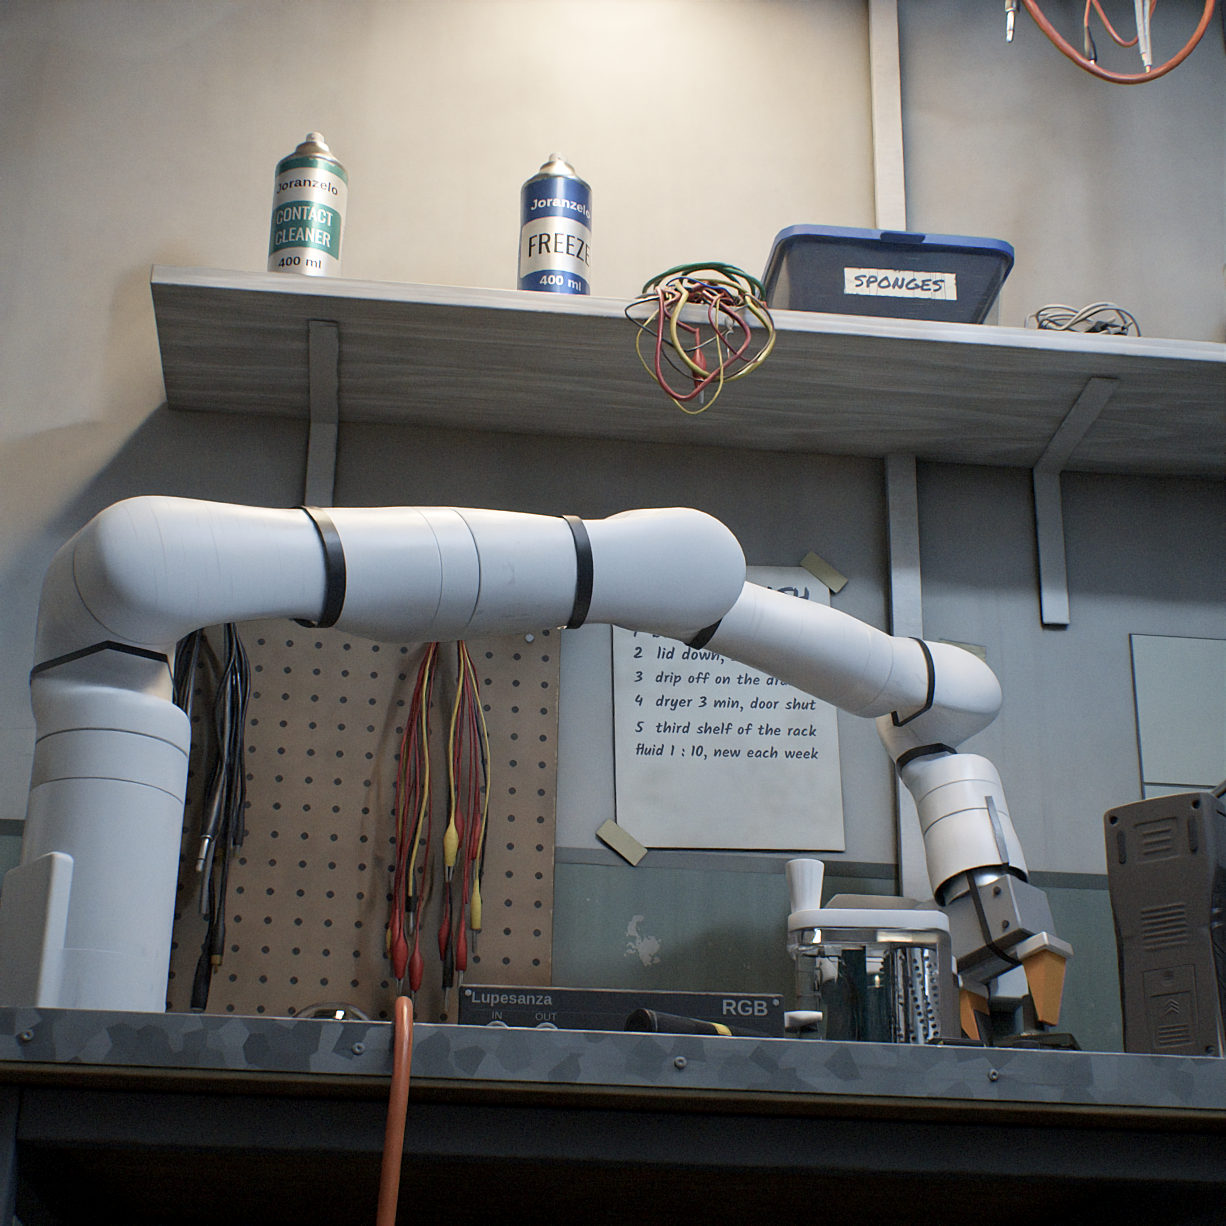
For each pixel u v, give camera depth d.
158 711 1.334
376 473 2.042
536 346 1.921
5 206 2.107
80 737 1.314
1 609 1.950
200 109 2.173
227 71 2.193
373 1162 1.461
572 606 1.546
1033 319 2.187
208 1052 1.226
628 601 1.571
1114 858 1.415
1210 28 2.353
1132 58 2.326
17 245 2.092
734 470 2.085
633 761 1.958
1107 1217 1.523
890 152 2.224
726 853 1.938
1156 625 2.071
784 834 1.947
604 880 1.915
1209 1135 1.308
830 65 2.279
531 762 1.932
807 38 2.289
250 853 1.873
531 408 2.024
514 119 2.210
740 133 2.233
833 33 2.295
